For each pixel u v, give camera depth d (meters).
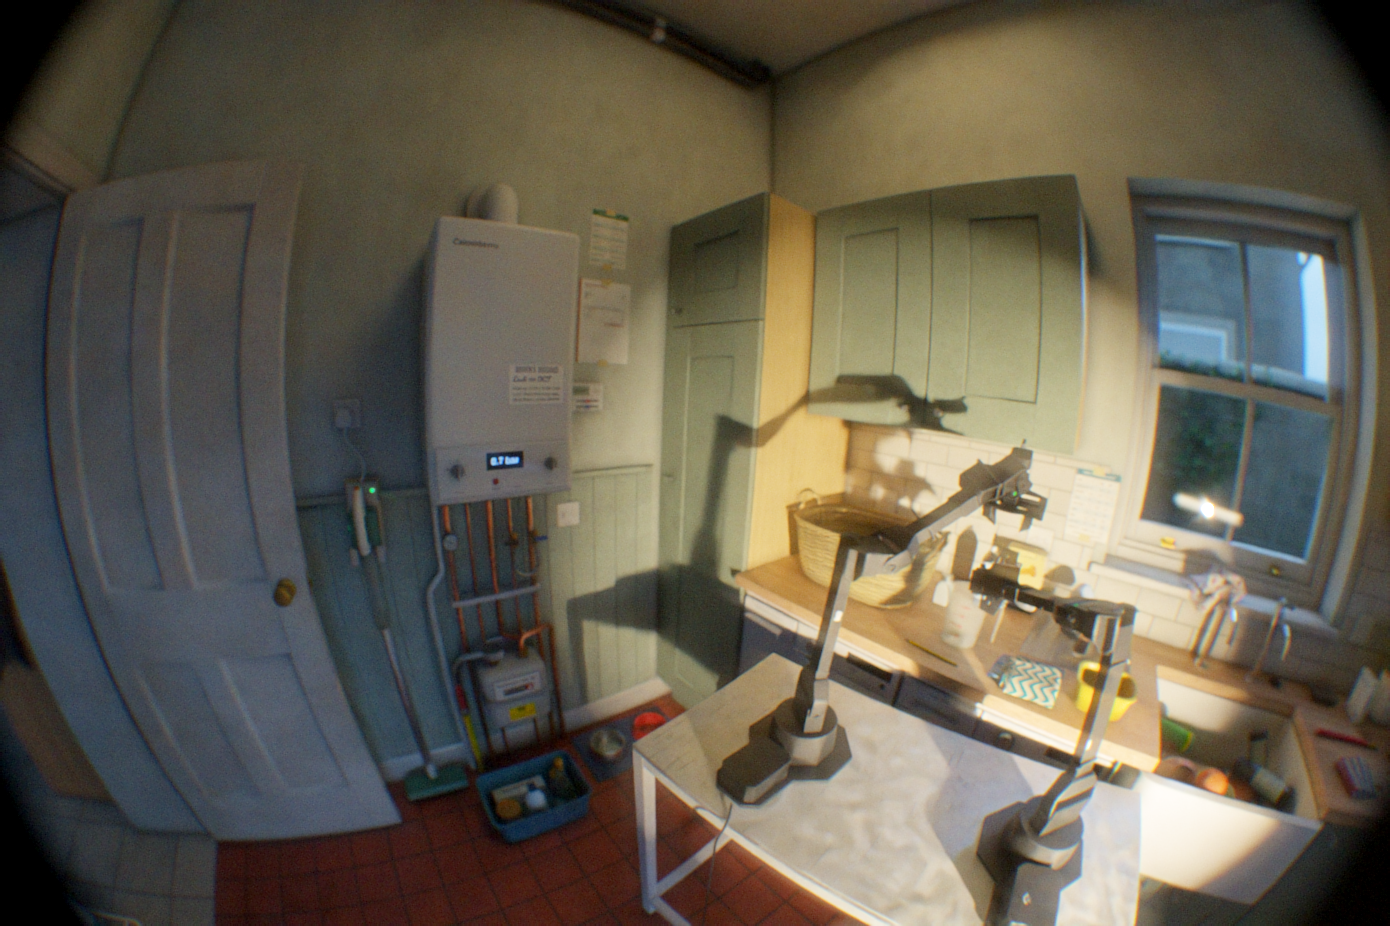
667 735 0.771
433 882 0.823
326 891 0.613
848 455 1.719
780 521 1.506
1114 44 0.587
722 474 1.482
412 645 1.220
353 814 0.890
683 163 1.571
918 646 0.968
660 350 1.681
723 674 1.546
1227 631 0.600
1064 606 0.481
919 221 1.068
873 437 1.622
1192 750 0.543
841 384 1.356
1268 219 0.431
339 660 1.051
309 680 0.826
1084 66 0.712
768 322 1.304
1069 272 0.770
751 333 1.313
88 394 0.351
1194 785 0.358
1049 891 0.295
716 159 1.666
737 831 0.557
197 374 0.585
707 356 1.490
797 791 0.632
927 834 0.502
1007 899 0.318
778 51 1.532
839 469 1.693
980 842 0.453
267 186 0.589
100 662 0.356
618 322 1.544
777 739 0.709
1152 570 0.874
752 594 1.422
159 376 0.504
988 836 0.460
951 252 1.011
